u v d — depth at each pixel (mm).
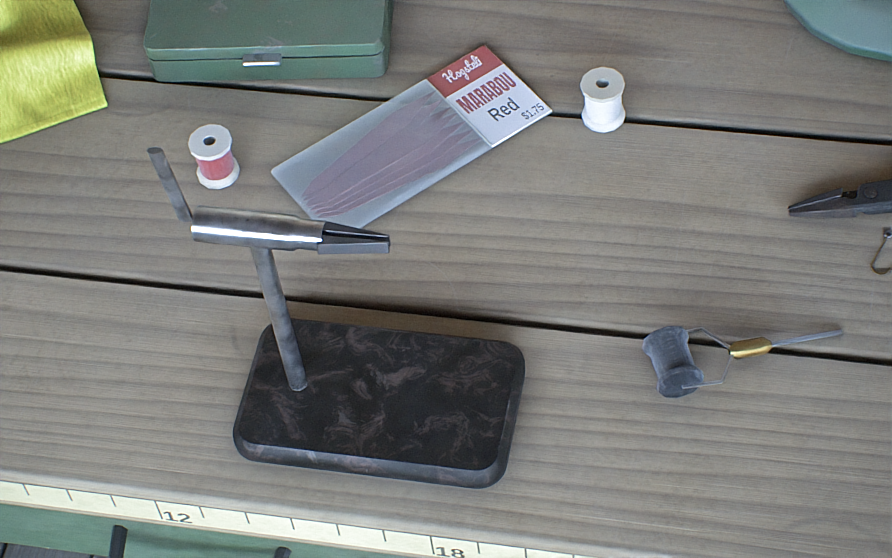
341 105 1197
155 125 1202
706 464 1024
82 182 1180
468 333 1088
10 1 1250
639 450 1033
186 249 1142
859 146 1141
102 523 1133
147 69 1231
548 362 1071
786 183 1130
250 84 1218
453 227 1133
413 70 1209
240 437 1042
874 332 1064
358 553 1101
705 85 1180
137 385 1087
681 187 1135
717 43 1199
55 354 1105
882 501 1002
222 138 1150
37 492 1069
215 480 1046
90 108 1212
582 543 1004
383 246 931
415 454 1026
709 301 1086
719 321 1077
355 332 1076
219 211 945
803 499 1007
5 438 1075
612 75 1151
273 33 1196
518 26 1223
